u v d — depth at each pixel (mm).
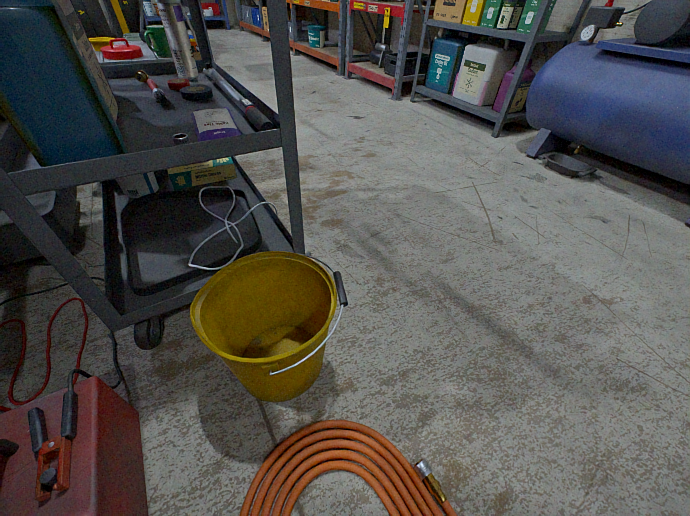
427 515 570
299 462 629
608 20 1435
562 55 1551
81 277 589
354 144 1873
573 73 1499
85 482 442
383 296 980
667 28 1239
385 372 790
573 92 1503
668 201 1494
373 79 2747
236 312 750
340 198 1407
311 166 1634
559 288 1035
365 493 603
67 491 434
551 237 1245
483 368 809
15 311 888
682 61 1221
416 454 656
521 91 1968
